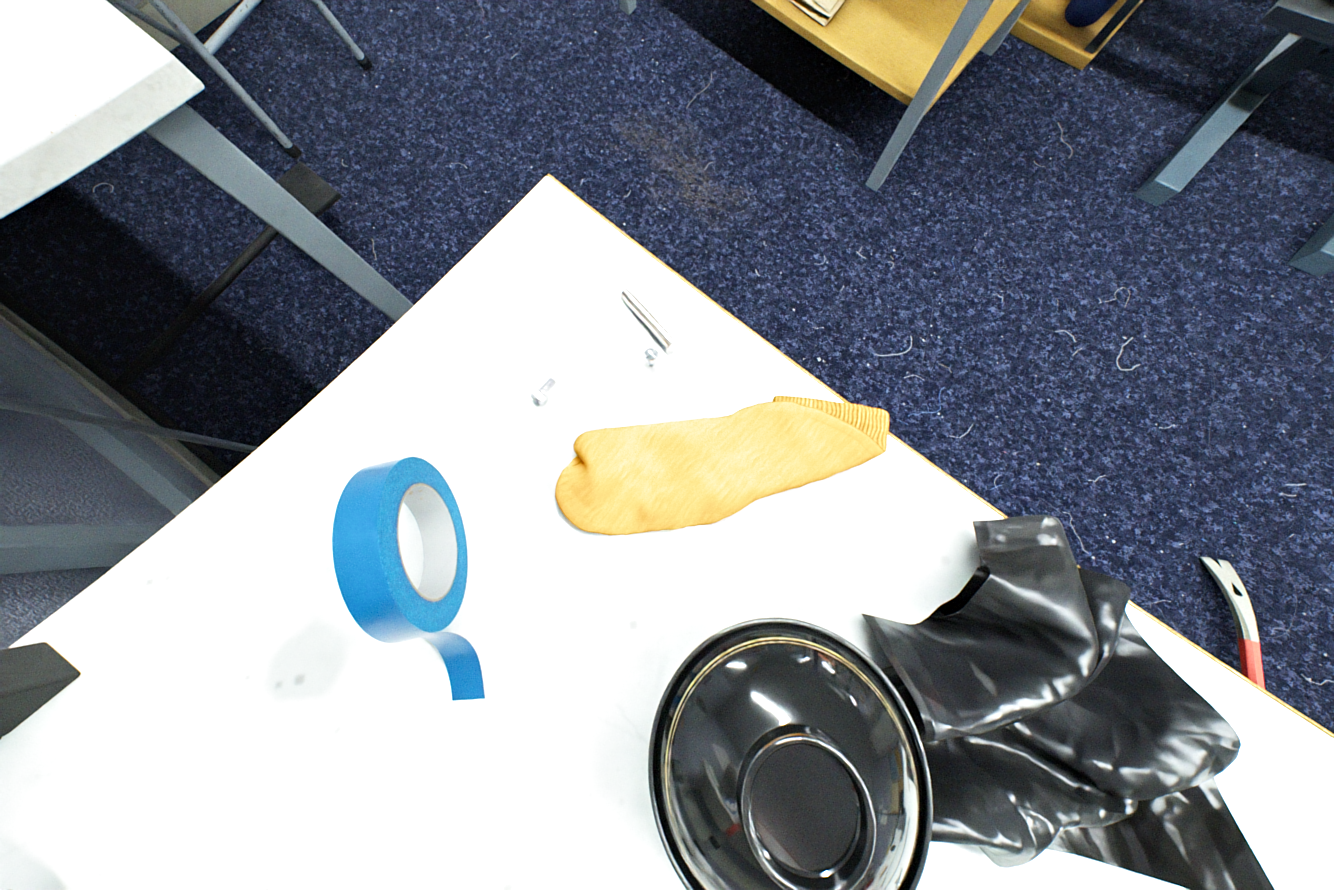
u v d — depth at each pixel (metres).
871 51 1.200
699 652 0.219
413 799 0.272
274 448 0.314
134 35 0.425
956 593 0.290
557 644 0.286
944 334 1.282
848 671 0.209
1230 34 1.437
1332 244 1.255
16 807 0.277
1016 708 0.230
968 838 0.230
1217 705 0.278
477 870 0.265
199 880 0.268
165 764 0.279
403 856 0.267
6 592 0.693
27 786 0.279
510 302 0.334
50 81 0.416
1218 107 1.345
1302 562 1.157
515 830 0.268
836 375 1.262
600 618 0.289
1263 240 1.316
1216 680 0.280
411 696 0.282
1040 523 0.263
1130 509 1.182
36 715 0.285
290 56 1.480
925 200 1.365
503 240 0.344
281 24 1.501
